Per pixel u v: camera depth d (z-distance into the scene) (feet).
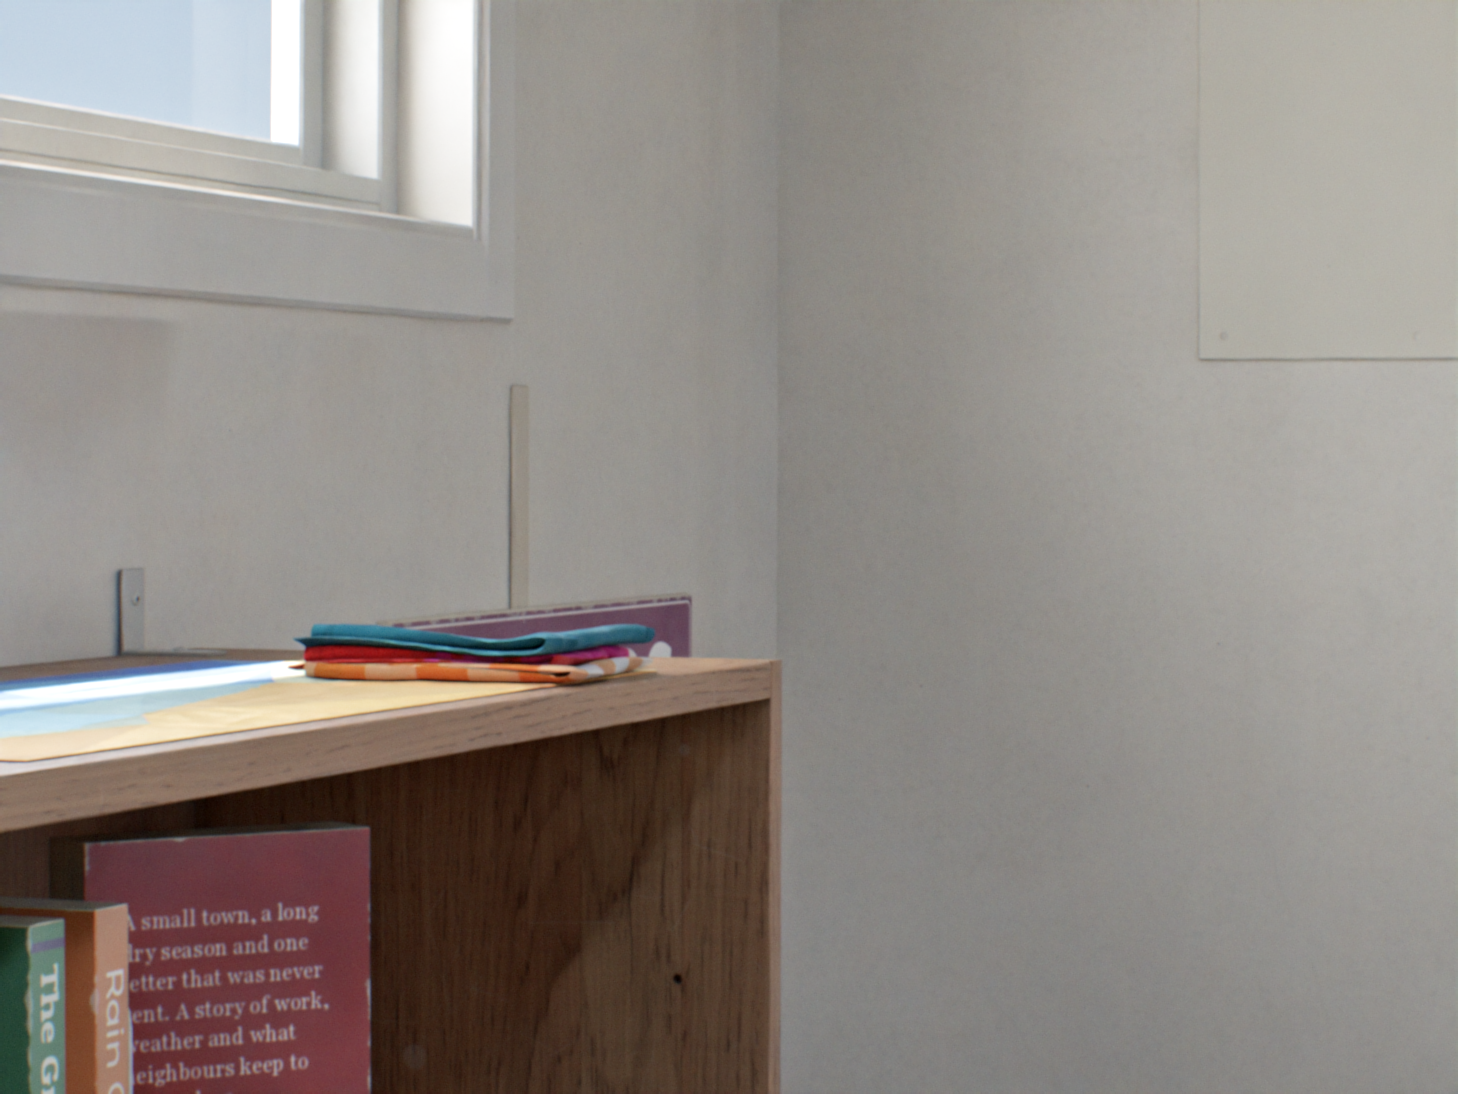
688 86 8.874
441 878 6.391
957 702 9.355
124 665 6.013
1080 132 9.246
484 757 6.365
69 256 6.126
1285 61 9.079
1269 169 9.094
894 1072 9.414
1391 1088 9.045
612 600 8.375
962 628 9.349
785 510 9.481
